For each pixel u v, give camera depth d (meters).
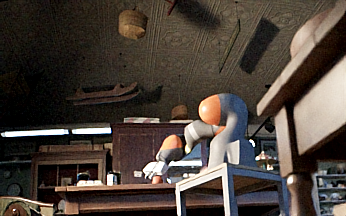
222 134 1.718
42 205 2.295
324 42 0.529
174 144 2.250
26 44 3.604
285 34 4.368
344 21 0.476
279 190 1.739
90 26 3.611
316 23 0.656
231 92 5.872
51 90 4.817
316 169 0.734
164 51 4.425
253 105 6.479
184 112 4.892
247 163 1.671
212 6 3.669
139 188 1.947
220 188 1.901
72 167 4.136
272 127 5.786
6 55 3.686
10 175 5.630
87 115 5.908
